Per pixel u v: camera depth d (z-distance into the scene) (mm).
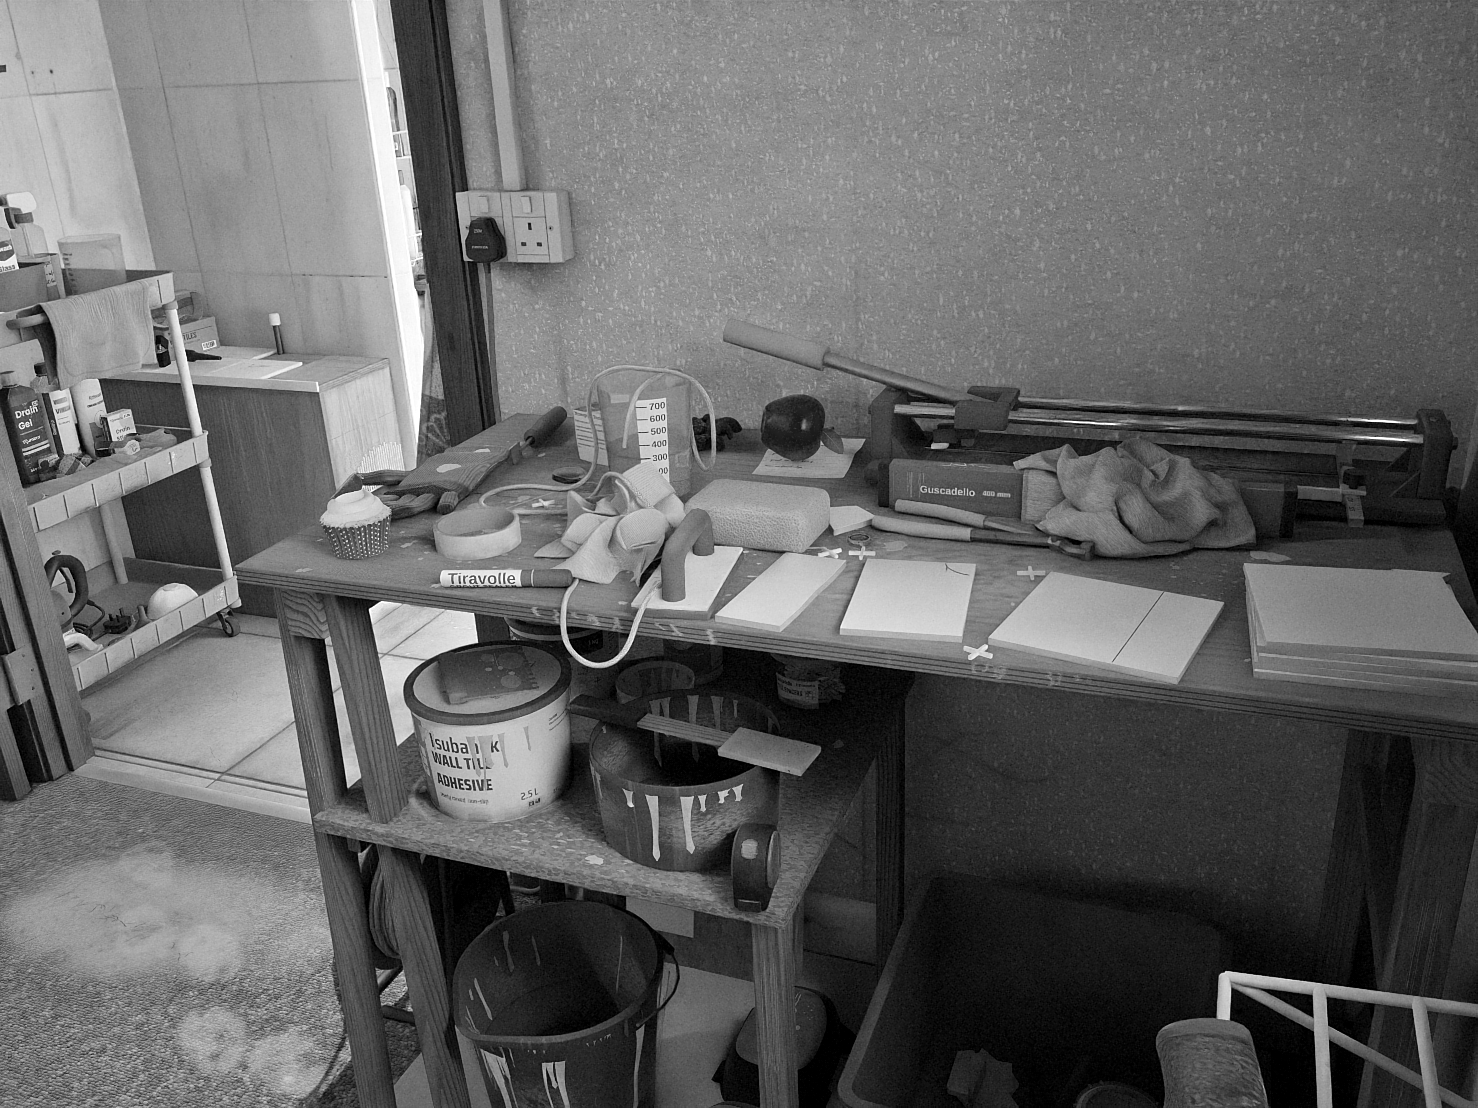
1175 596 1081
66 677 2436
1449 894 966
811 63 1429
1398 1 1212
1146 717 1577
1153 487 1203
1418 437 1214
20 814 2332
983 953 1669
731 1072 1622
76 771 2459
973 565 1162
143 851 2205
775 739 1277
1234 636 1022
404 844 1343
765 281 1544
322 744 1372
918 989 1608
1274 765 1540
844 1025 1723
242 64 2847
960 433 1399
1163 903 1666
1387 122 1252
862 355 1535
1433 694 919
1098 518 1165
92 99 2939
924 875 1657
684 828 1237
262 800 2335
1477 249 1264
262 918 2020
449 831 1344
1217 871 1620
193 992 1868
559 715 1356
